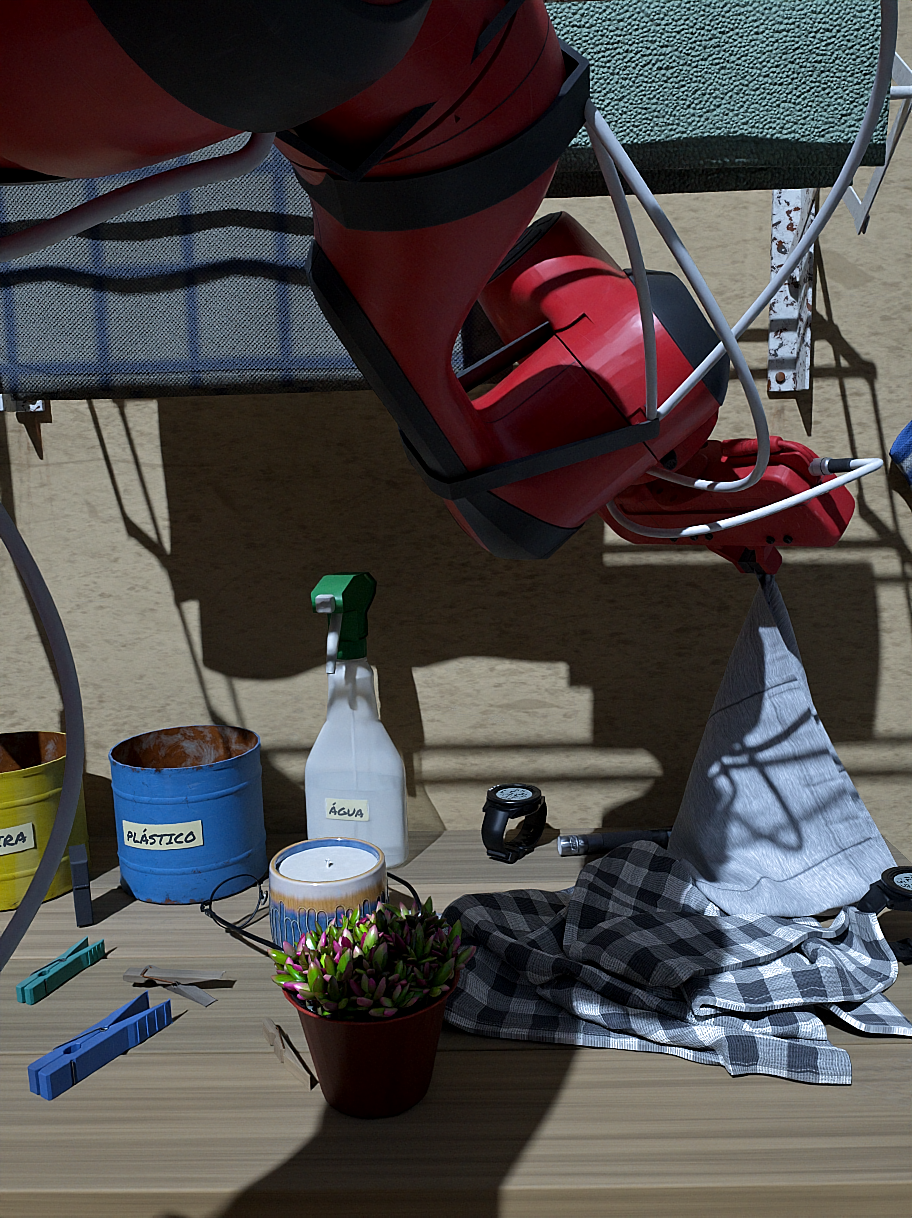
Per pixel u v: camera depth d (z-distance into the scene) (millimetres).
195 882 830
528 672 961
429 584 947
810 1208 506
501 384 573
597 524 934
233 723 975
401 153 343
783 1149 528
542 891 783
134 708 975
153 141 233
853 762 972
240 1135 550
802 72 525
